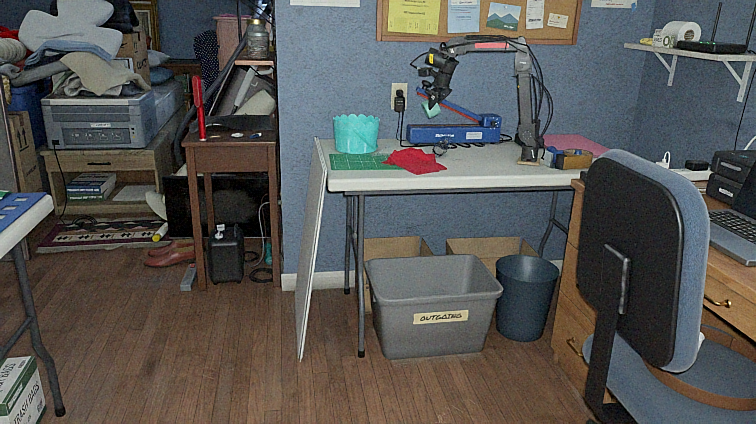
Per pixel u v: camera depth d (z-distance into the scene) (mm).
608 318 1283
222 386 2004
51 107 3252
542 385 2063
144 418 1841
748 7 2006
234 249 2641
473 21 2382
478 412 1916
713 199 1773
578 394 2022
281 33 2281
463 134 2388
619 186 1215
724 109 2130
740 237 1432
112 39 3689
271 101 3223
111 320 2387
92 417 1839
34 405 1774
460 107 2372
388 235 2680
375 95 2434
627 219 1201
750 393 1331
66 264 2865
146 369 2082
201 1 5759
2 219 1455
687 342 1100
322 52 2334
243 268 2726
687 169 1968
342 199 2576
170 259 2868
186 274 2728
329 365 2138
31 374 1763
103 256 2965
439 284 2439
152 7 5629
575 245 1958
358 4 2286
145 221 3411
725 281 1274
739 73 2055
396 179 1922
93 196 3572
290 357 2179
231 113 3517
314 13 2276
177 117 4759
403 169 2018
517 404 1961
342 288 2713
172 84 4879
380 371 2113
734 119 2085
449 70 2097
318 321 2428
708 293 1345
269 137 2513
